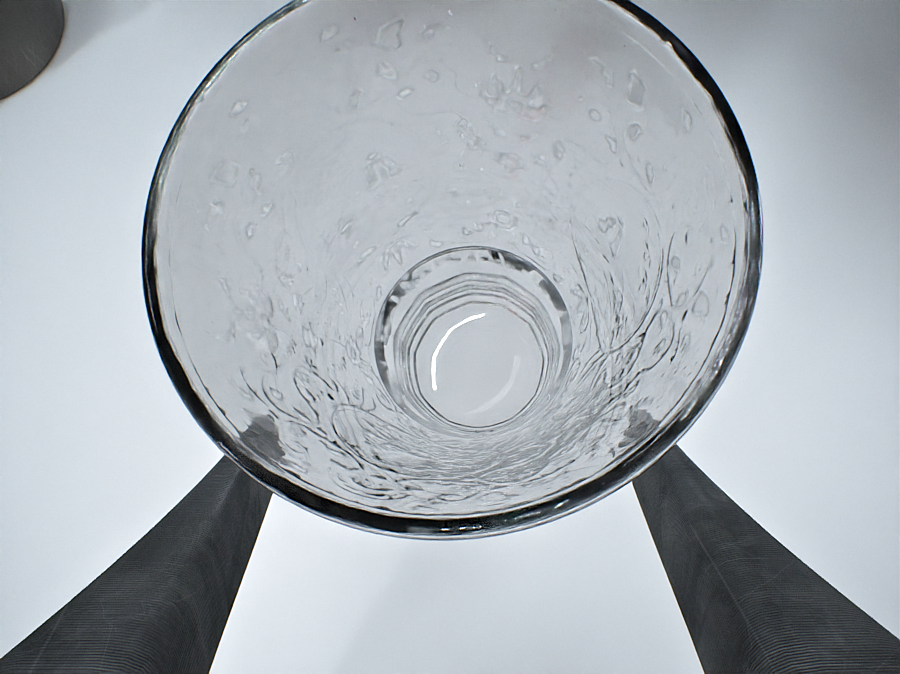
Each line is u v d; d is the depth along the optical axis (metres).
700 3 0.631
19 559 0.378
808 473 0.458
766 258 0.524
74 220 0.464
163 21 0.542
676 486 0.106
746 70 0.604
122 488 0.399
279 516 0.404
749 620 0.081
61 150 0.484
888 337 0.510
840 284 0.524
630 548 0.423
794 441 0.466
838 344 0.502
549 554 0.415
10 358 0.421
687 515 0.100
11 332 0.428
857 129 0.592
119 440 0.410
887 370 0.498
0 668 0.075
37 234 0.456
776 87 0.600
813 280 0.522
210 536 0.097
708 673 0.090
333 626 0.384
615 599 0.410
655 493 0.113
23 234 0.455
